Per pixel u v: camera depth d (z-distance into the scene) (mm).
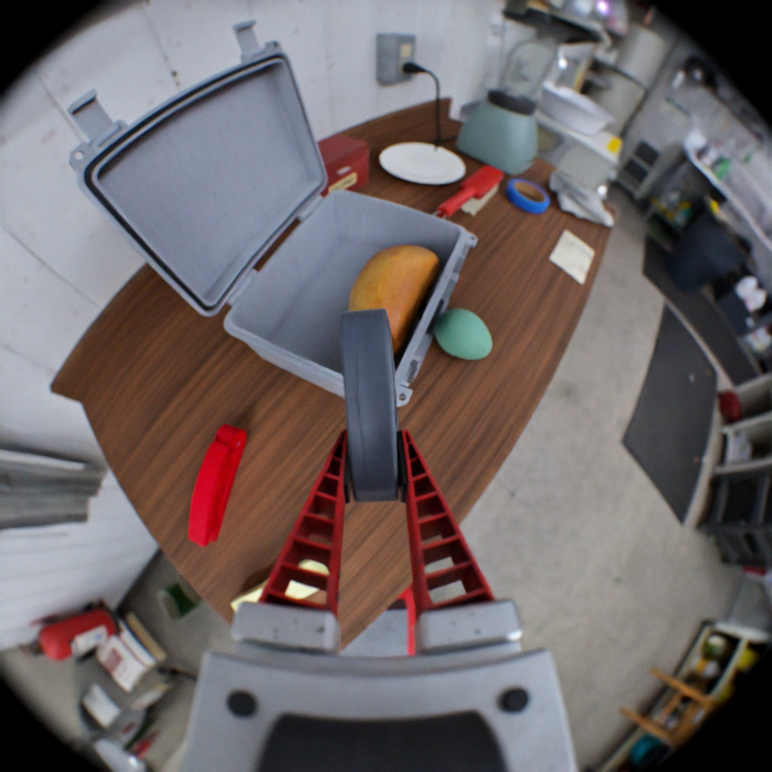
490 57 494
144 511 296
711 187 1135
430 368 360
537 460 1170
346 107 409
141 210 167
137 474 311
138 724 342
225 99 168
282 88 201
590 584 964
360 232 399
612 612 893
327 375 259
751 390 999
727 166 765
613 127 1377
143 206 166
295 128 254
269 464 322
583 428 1212
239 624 51
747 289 1119
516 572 1015
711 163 899
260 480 316
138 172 145
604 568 984
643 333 1400
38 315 218
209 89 134
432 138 556
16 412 230
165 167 164
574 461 1164
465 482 317
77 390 324
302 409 343
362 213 362
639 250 1671
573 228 462
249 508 306
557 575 996
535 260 424
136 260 327
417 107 507
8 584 220
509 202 474
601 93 1163
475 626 53
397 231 368
